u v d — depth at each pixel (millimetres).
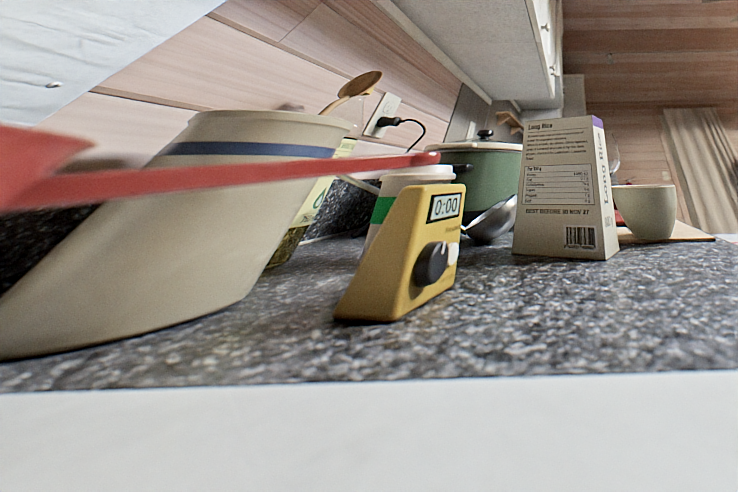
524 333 151
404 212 208
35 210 198
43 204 78
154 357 137
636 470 77
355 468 80
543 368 123
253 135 230
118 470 81
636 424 92
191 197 194
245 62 346
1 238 186
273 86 378
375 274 182
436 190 231
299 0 419
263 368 127
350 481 76
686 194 3273
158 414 100
